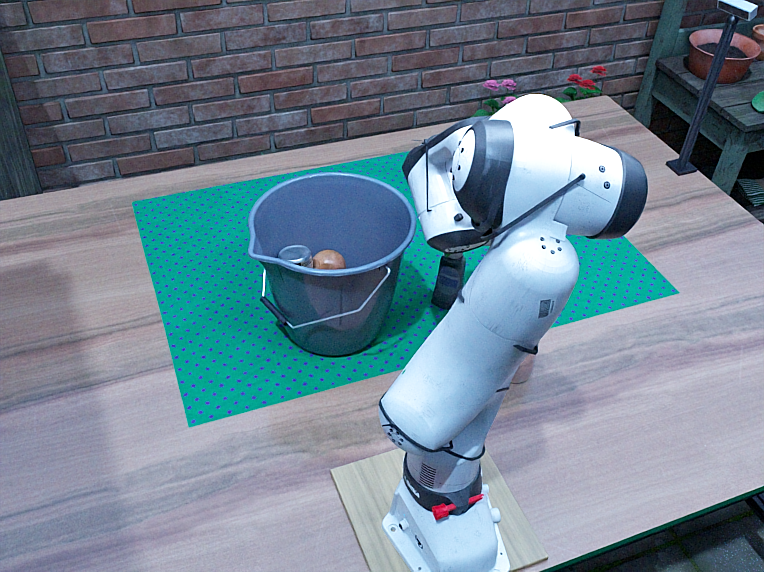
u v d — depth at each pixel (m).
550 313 0.841
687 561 2.205
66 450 1.349
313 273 1.314
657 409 1.469
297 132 2.520
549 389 1.496
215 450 1.361
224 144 2.454
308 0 2.249
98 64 2.148
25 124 2.181
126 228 1.817
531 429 1.422
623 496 1.323
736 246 1.856
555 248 0.817
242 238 1.805
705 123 2.659
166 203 1.895
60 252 1.744
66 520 1.249
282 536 1.243
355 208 1.572
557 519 1.285
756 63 2.784
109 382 1.467
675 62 2.764
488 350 0.894
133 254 1.748
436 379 0.951
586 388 1.502
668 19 2.699
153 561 1.203
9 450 1.345
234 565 1.203
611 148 0.865
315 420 1.419
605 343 1.595
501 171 0.796
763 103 2.542
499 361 0.907
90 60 2.133
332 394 1.466
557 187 0.806
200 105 2.337
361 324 1.459
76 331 1.563
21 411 1.408
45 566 1.190
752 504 2.128
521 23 2.562
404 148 2.127
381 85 2.524
